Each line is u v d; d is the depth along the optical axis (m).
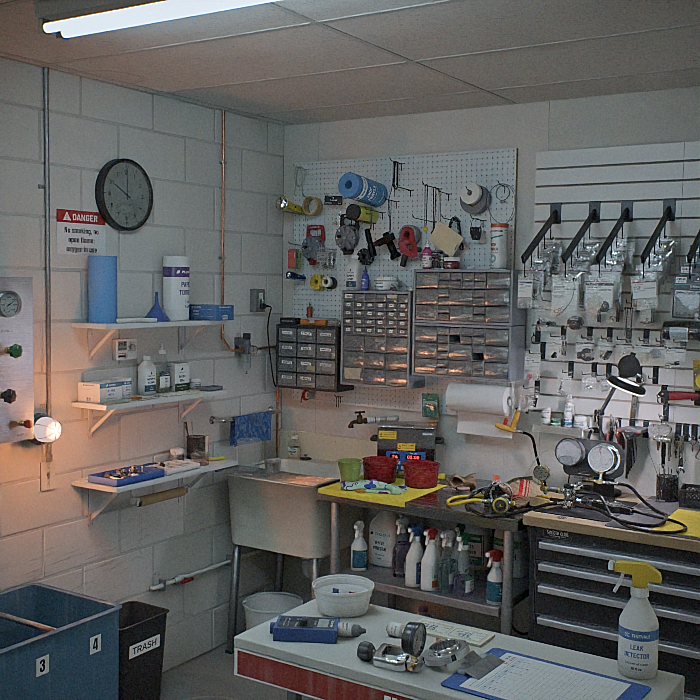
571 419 4.166
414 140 4.619
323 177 4.887
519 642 2.013
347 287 4.674
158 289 4.316
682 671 3.460
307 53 3.435
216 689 4.296
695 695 3.440
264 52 3.431
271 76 3.830
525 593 4.051
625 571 1.853
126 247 4.141
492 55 3.428
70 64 3.681
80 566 4.019
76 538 3.991
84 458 4.004
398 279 4.608
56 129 3.803
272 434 5.074
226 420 4.627
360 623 2.109
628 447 3.967
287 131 5.017
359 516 4.662
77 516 3.989
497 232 4.246
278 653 1.960
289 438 5.090
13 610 3.690
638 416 4.088
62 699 3.309
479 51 3.371
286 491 4.418
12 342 3.529
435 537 4.170
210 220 4.584
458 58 3.479
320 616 2.149
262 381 4.982
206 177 4.545
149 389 4.180
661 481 3.976
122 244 4.121
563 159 4.208
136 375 4.229
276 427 5.078
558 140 4.236
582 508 3.825
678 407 3.997
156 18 2.709
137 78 3.913
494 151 4.379
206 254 4.572
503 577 3.818
